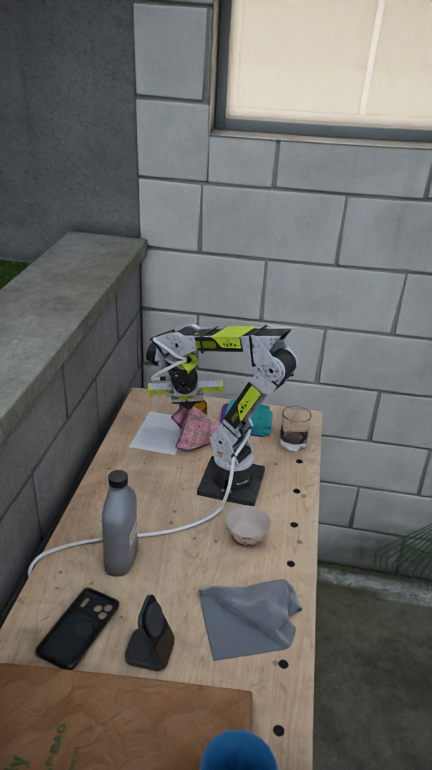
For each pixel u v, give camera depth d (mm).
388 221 1758
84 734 999
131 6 1603
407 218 1746
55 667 1116
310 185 1741
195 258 1908
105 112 1741
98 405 1708
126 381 1967
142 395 1878
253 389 1336
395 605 2338
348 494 2289
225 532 1409
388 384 2025
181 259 1917
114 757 972
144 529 1406
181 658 1139
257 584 1278
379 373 2009
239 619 1211
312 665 1140
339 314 1927
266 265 1887
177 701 1049
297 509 1483
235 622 1207
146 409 1815
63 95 1737
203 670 1121
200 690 1066
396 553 2400
